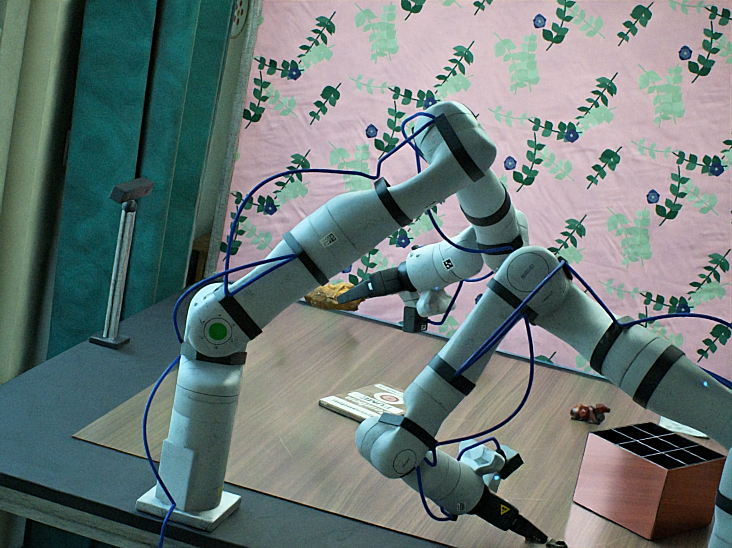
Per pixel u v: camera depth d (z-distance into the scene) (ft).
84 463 8.276
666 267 11.180
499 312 7.545
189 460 7.742
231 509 7.994
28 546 12.669
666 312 11.240
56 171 11.977
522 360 11.505
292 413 9.553
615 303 11.326
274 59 11.657
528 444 9.780
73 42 11.706
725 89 10.839
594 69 11.054
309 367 10.443
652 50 10.922
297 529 7.984
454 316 11.662
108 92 11.415
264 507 8.171
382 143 11.560
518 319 7.539
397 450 7.464
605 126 11.109
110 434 8.698
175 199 11.892
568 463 9.581
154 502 7.837
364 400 9.891
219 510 7.893
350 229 7.472
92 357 9.881
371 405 9.826
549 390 10.901
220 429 7.759
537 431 10.042
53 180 11.967
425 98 11.413
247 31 11.604
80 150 11.520
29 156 11.629
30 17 11.422
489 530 8.383
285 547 7.753
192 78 11.686
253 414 9.414
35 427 8.617
